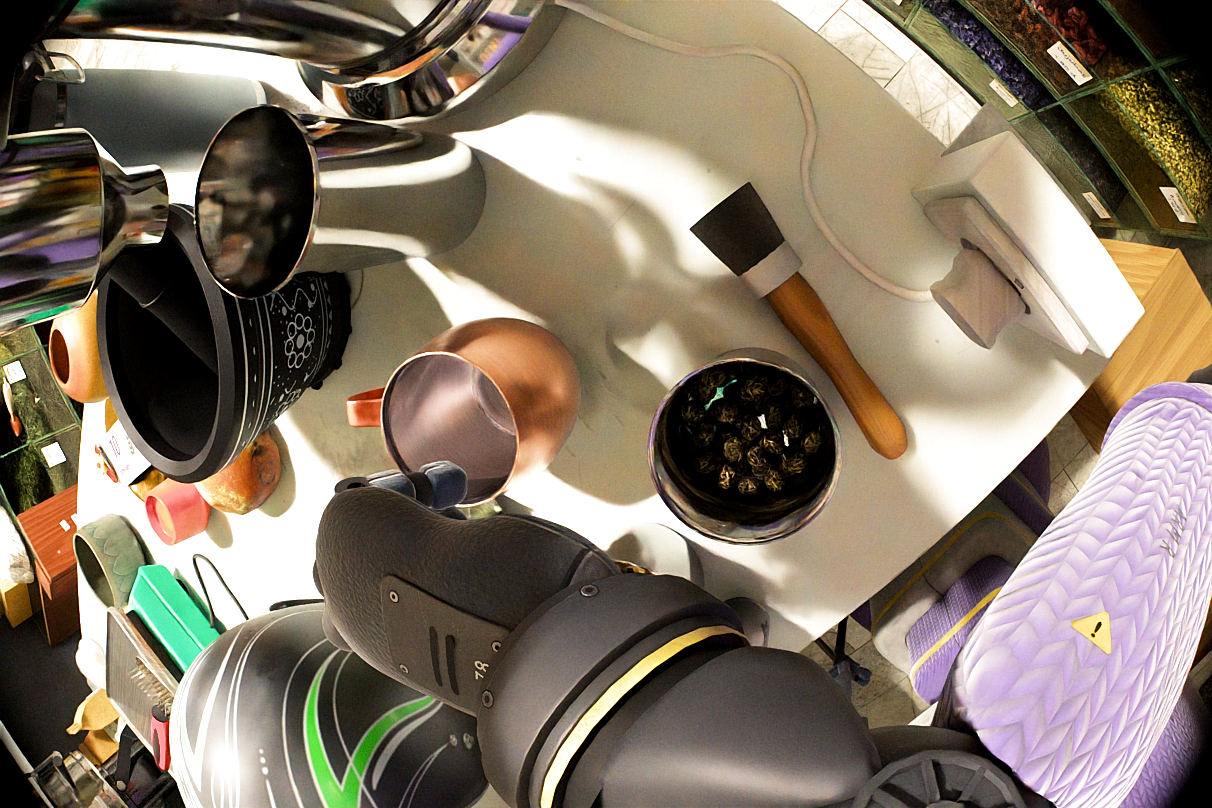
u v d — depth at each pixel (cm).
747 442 36.0
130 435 34.0
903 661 78.4
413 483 22.3
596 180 35.1
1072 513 13.3
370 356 43.2
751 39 30.0
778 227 33.1
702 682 9.8
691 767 8.3
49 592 82.0
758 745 8.1
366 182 25.5
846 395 32.7
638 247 35.7
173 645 54.5
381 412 31.3
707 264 34.9
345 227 25.1
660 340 37.0
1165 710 7.7
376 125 28.2
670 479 33.8
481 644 13.2
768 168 32.2
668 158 33.6
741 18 29.8
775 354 33.5
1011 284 23.3
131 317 34.7
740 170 32.7
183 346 39.3
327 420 46.2
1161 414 14.7
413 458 33.4
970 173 18.9
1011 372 31.2
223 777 30.3
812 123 30.2
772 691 9.0
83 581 78.0
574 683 10.2
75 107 22.0
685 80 31.9
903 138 29.4
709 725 8.7
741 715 8.7
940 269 31.0
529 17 29.0
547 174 35.8
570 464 41.0
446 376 37.9
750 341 35.5
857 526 36.7
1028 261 19.7
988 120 27.1
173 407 37.3
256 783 30.5
